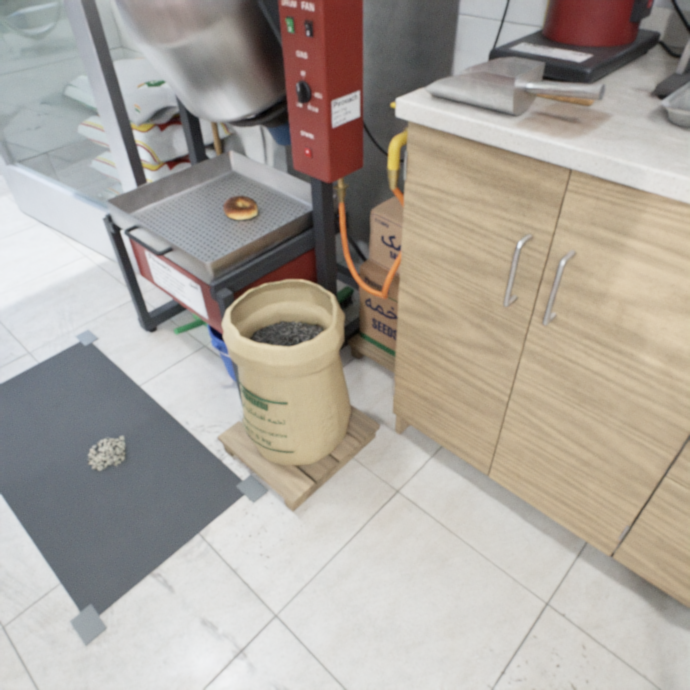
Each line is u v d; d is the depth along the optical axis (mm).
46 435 1493
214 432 1492
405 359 1243
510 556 1211
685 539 945
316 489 1340
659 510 952
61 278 2059
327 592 1162
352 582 1176
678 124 752
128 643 1096
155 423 1516
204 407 1560
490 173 842
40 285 2028
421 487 1348
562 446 1037
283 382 1129
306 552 1230
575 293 846
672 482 902
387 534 1257
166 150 2017
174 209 1541
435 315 1096
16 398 1599
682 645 1069
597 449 980
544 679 1031
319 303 1258
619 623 1102
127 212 1516
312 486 1294
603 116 787
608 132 745
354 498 1329
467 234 934
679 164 666
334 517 1292
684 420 828
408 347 1212
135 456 1434
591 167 709
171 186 1581
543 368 970
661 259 728
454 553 1219
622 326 819
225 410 1550
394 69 1512
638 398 865
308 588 1169
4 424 1526
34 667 1068
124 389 1616
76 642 1100
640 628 1094
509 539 1241
